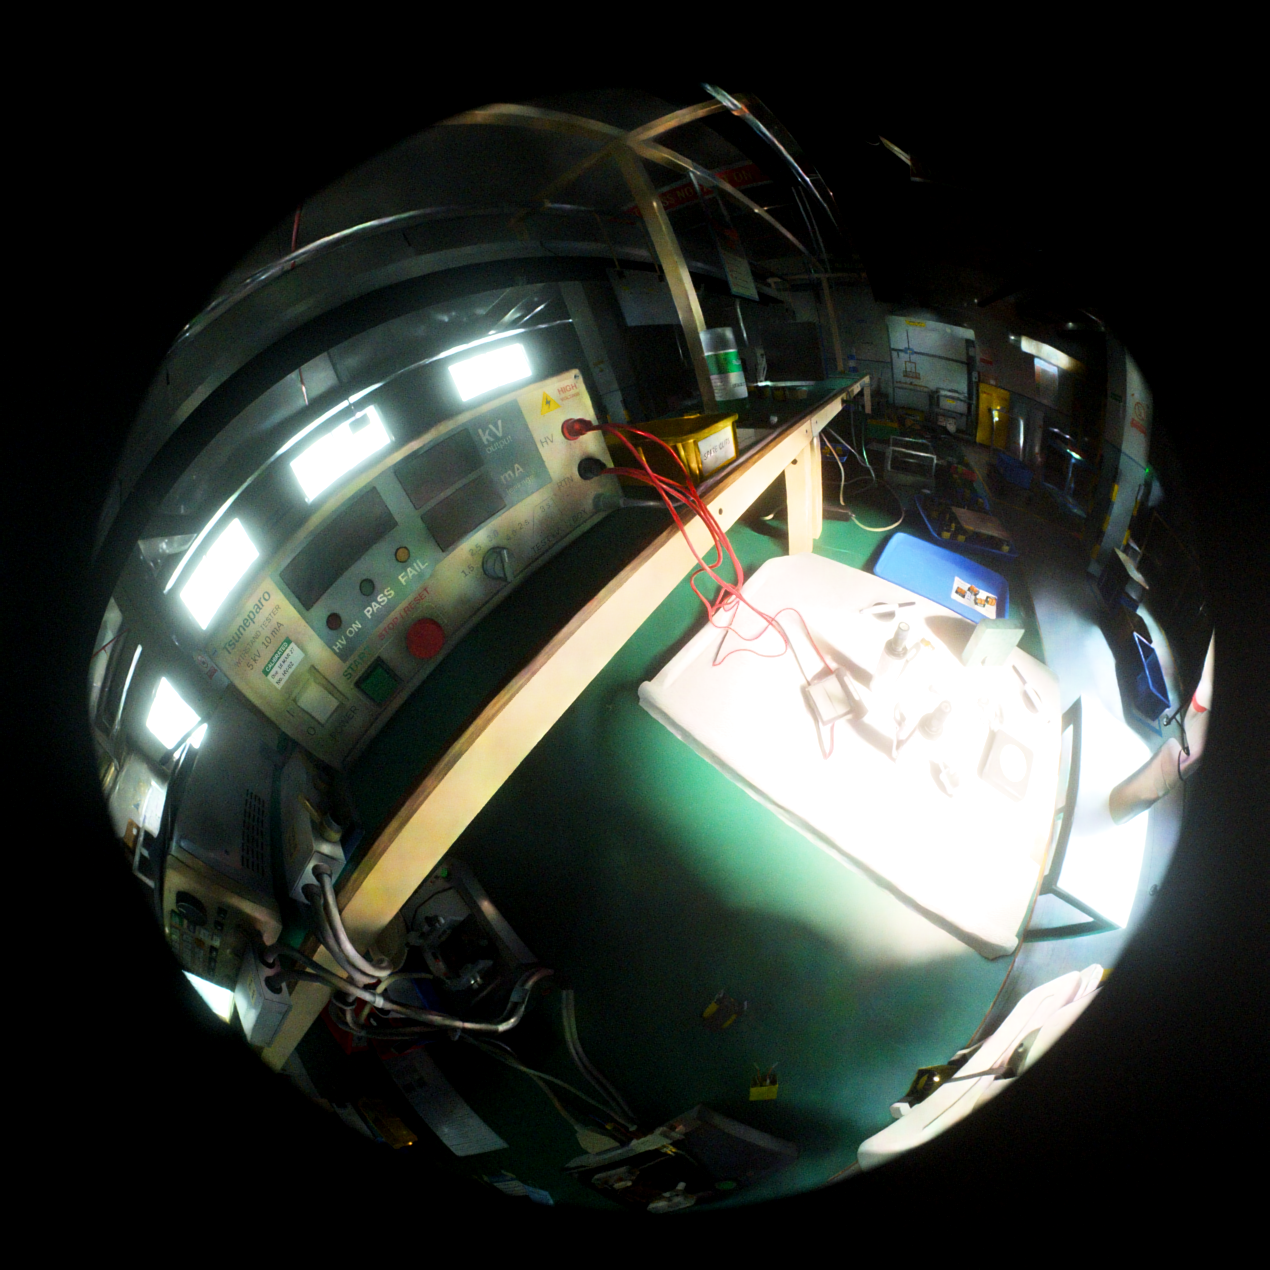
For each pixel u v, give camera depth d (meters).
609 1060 0.186
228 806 0.097
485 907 0.357
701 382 0.596
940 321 1.662
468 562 0.222
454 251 0.260
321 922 0.076
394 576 0.179
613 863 0.410
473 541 0.220
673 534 0.290
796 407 0.593
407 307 0.349
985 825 0.232
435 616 0.213
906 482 0.877
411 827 0.162
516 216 0.282
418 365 2.640
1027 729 0.270
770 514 0.919
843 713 0.413
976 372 1.839
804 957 0.249
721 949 0.290
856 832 0.316
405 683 0.205
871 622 0.520
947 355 2.226
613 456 0.368
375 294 0.221
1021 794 0.212
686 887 0.363
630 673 0.653
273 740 0.243
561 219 0.708
